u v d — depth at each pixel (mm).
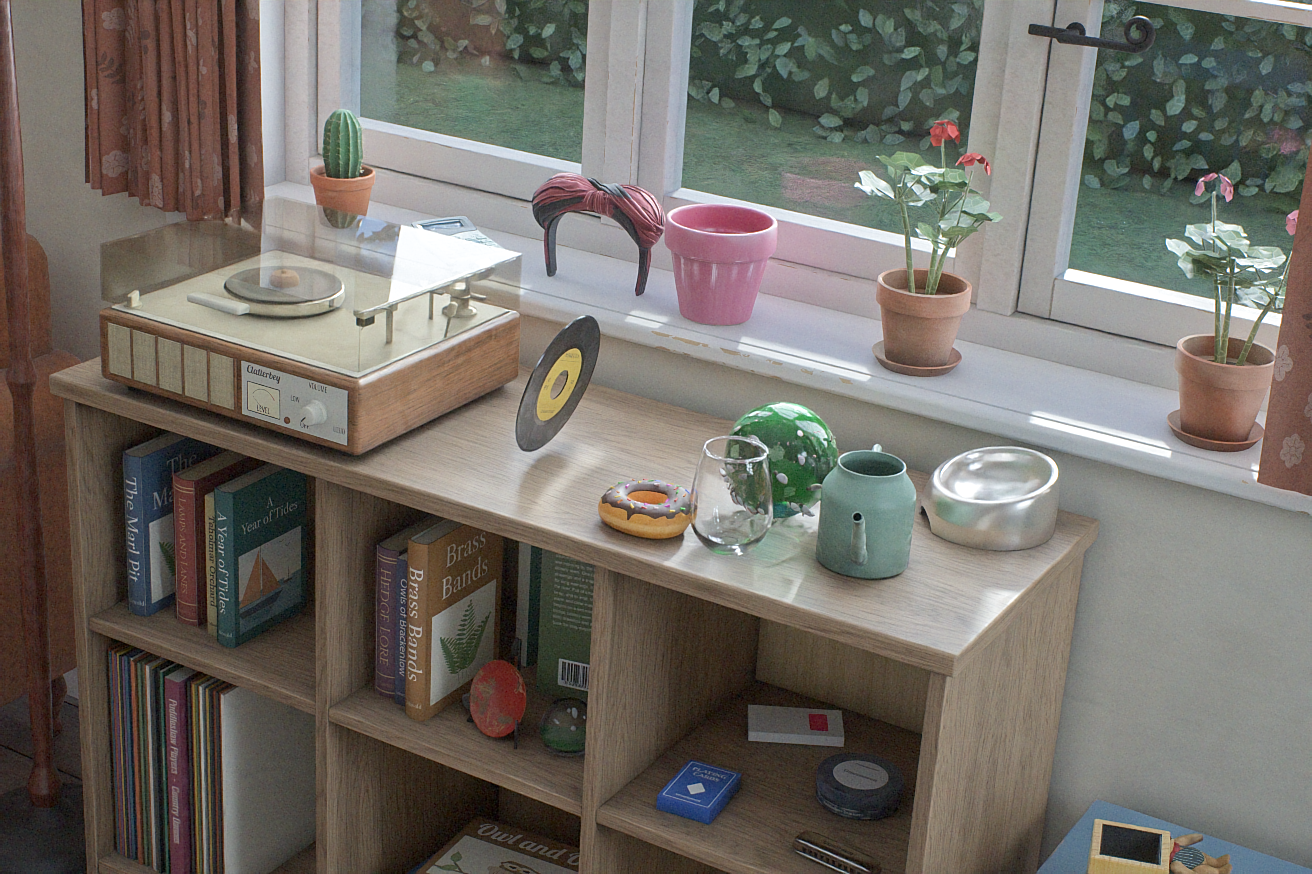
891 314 2520
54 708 3310
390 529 2605
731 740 2566
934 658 2092
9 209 2709
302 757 2896
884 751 2563
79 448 2671
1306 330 2194
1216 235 2288
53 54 3073
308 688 2623
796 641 2665
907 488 2216
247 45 2808
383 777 2729
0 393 3000
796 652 2670
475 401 2636
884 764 2472
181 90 2865
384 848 2774
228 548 2657
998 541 2309
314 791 2942
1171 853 2345
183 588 2742
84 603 2750
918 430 2523
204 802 2788
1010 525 2302
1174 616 2424
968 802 2271
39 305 3087
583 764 2494
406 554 2538
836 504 2210
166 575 2786
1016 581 2244
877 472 2282
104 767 2863
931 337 2515
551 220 2771
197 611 2749
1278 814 2430
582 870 2442
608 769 2409
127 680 2798
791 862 2328
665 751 2531
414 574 2496
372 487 2411
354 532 2540
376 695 2617
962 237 2471
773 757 2535
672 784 2428
